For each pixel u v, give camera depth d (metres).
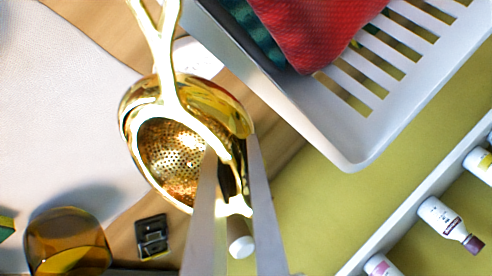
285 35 0.396
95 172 0.410
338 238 0.584
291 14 0.376
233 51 0.201
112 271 0.513
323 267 0.578
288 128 0.603
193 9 0.171
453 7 0.439
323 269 0.577
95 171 0.409
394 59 0.448
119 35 0.335
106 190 0.436
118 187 0.445
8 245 0.396
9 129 0.323
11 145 0.333
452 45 0.427
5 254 0.400
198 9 0.172
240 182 0.152
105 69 0.345
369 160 0.428
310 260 0.591
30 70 0.305
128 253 0.535
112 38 0.333
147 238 0.528
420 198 0.461
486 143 0.516
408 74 0.437
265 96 0.241
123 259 0.536
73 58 0.321
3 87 0.300
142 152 0.167
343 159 0.380
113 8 0.318
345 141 0.435
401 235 0.530
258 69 0.222
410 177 0.570
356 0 0.438
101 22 0.318
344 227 0.587
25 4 0.276
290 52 0.421
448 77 0.427
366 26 0.536
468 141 0.456
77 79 0.335
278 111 0.260
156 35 0.120
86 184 0.412
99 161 0.405
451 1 0.442
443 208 0.469
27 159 0.351
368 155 0.426
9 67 0.294
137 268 0.554
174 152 0.197
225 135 0.156
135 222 0.502
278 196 0.658
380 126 0.432
